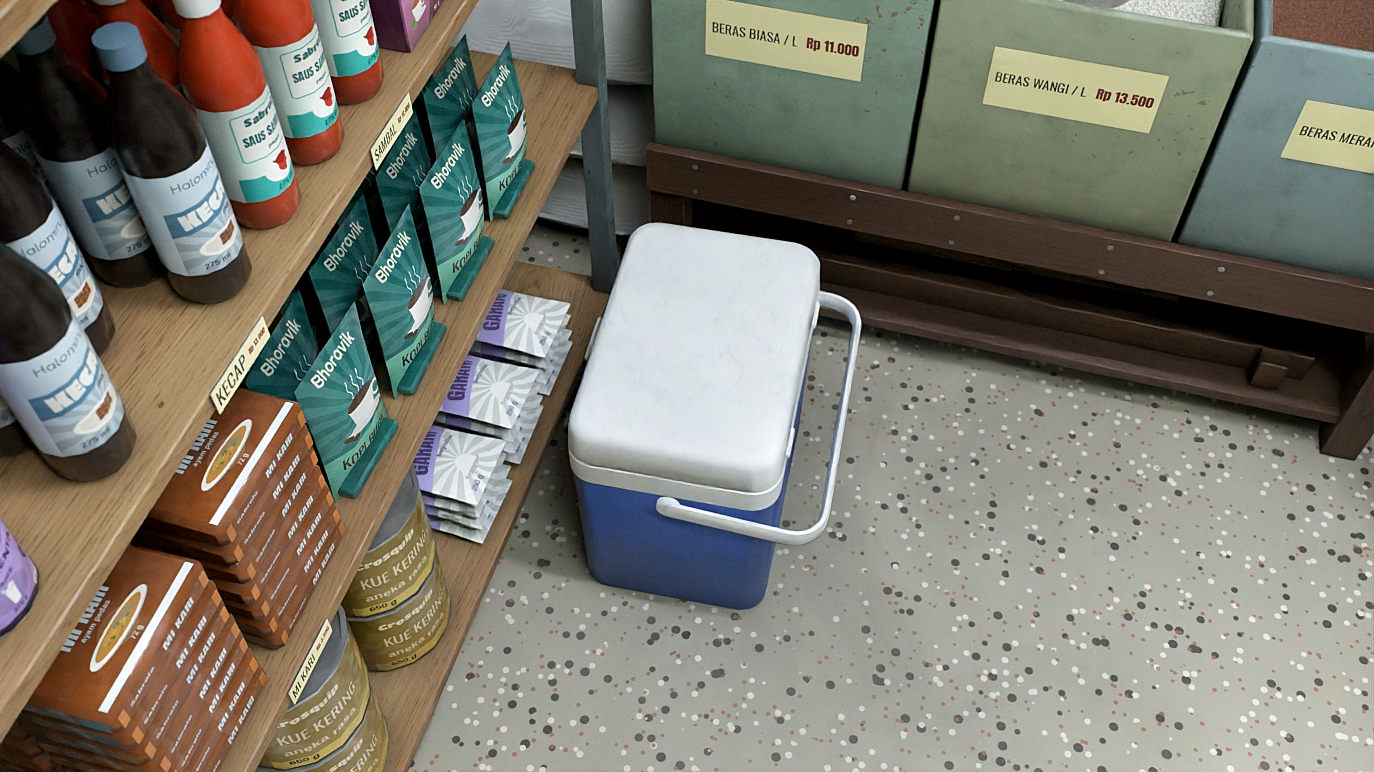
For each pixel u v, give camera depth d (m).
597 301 1.922
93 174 0.869
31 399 0.776
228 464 1.035
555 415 1.791
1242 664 1.694
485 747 1.619
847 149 1.720
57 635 0.787
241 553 1.037
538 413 1.776
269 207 0.976
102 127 0.855
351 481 1.248
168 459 0.864
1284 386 1.881
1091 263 1.731
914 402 1.960
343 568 1.202
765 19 1.600
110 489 0.847
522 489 1.715
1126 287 1.992
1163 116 1.550
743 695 1.664
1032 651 1.704
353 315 1.183
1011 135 1.631
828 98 1.665
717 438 1.495
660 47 1.677
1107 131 1.587
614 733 1.632
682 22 1.638
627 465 1.517
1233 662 1.695
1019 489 1.862
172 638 0.959
